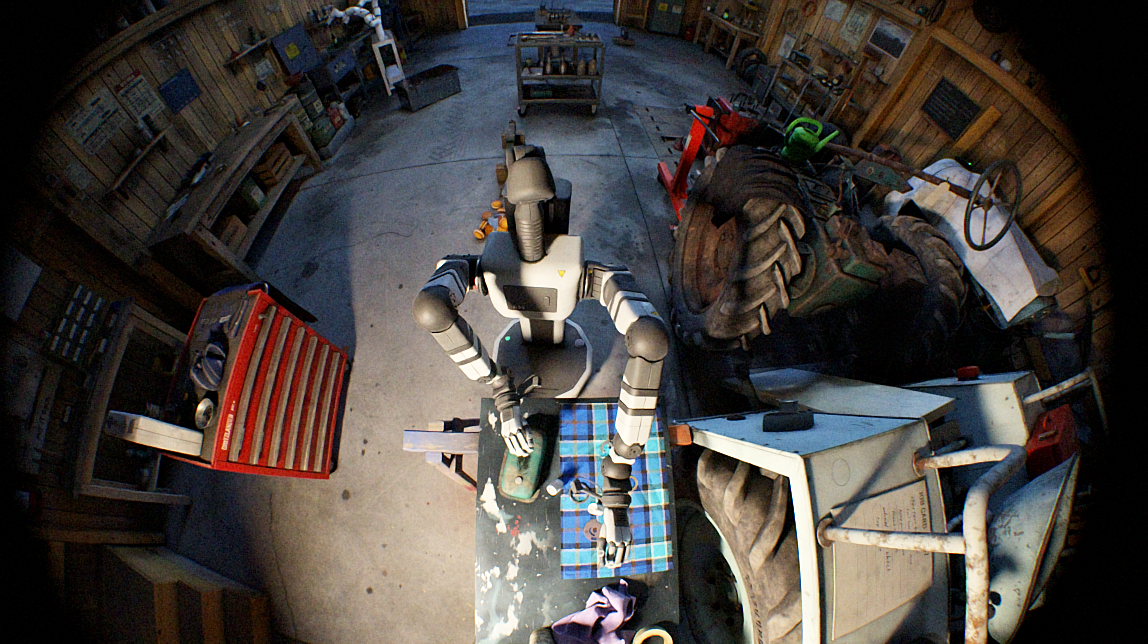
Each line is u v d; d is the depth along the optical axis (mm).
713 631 783
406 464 1531
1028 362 973
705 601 901
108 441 896
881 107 2032
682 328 1649
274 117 1824
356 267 2097
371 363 1774
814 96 3074
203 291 1861
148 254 1208
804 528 388
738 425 817
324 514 1377
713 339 1320
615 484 602
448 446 831
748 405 1683
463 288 695
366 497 1440
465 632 1167
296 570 1215
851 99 2370
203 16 1019
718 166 1162
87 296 751
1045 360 788
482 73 3715
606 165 2606
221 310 934
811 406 1020
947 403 679
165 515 1187
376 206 2388
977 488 147
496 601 638
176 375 812
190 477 1348
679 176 2058
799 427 626
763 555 485
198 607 761
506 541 707
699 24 4655
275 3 1718
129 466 1026
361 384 1715
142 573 644
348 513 1393
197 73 1252
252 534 1264
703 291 1620
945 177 1109
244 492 1369
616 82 3564
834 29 2240
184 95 1217
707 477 766
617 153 2703
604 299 750
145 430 498
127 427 469
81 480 528
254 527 1285
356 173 2636
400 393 1700
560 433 830
